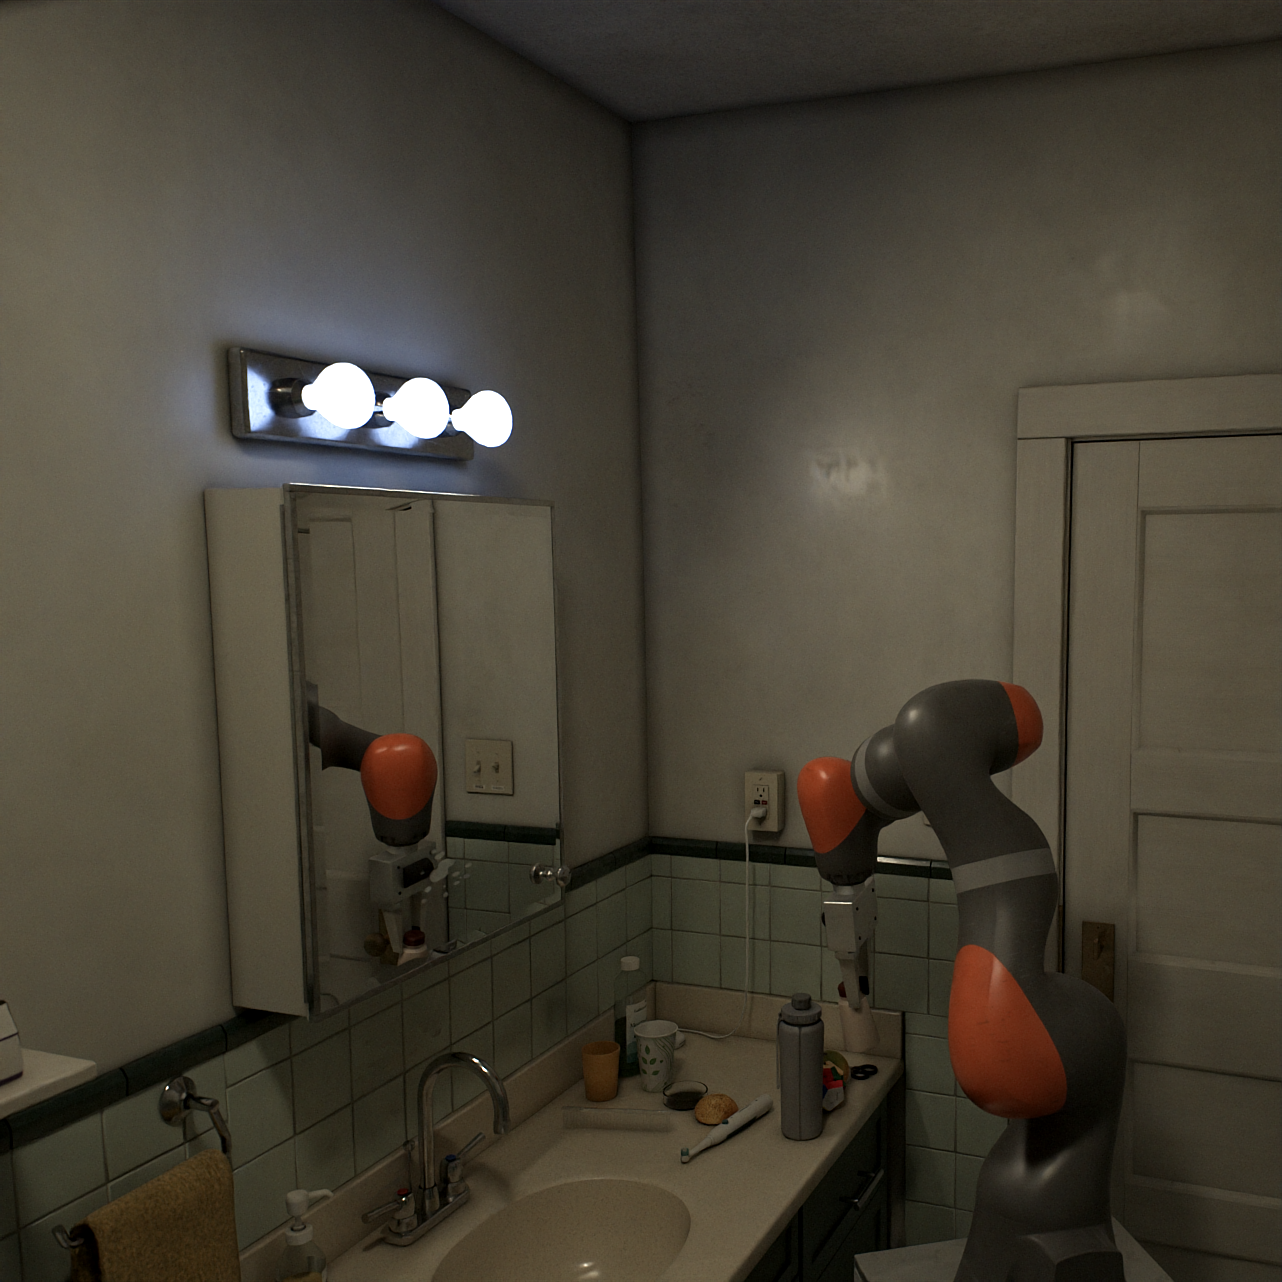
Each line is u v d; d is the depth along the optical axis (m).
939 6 1.977
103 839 1.475
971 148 2.298
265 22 1.653
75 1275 1.407
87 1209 1.458
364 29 1.823
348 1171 1.860
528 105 2.198
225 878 1.642
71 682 1.430
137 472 1.500
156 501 1.526
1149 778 2.305
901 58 2.186
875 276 2.381
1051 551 2.301
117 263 1.465
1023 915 1.634
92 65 1.423
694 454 2.546
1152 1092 2.376
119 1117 1.495
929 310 2.353
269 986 1.634
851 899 2.068
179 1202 1.480
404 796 1.743
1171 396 2.202
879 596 2.443
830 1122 2.237
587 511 2.406
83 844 1.451
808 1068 2.153
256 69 1.643
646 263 2.536
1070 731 2.344
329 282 1.776
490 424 1.901
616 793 2.542
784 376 2.463
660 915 2.673
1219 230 2.171
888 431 2.403
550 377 2.281
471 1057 1.875
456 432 1.950
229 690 1.606
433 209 1.975
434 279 1.982
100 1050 1.480
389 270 1.888
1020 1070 1.567
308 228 1.737
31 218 1.364
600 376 2.436
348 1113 1.855
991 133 2.283
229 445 1.624
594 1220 2.052
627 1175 2.061
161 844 1.550
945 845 1.704
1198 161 2.171
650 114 2.467
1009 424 2.324
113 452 1.470
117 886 1.495
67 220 1.404
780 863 2.561
